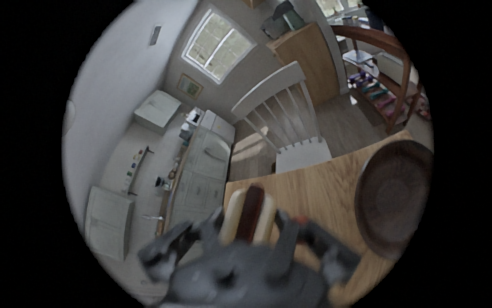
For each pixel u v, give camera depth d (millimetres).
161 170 1444
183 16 570
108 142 696
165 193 1348
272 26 651
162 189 1353
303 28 429
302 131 1120
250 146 1771
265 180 355
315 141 545
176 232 55
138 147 1233
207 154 1642
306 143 587
